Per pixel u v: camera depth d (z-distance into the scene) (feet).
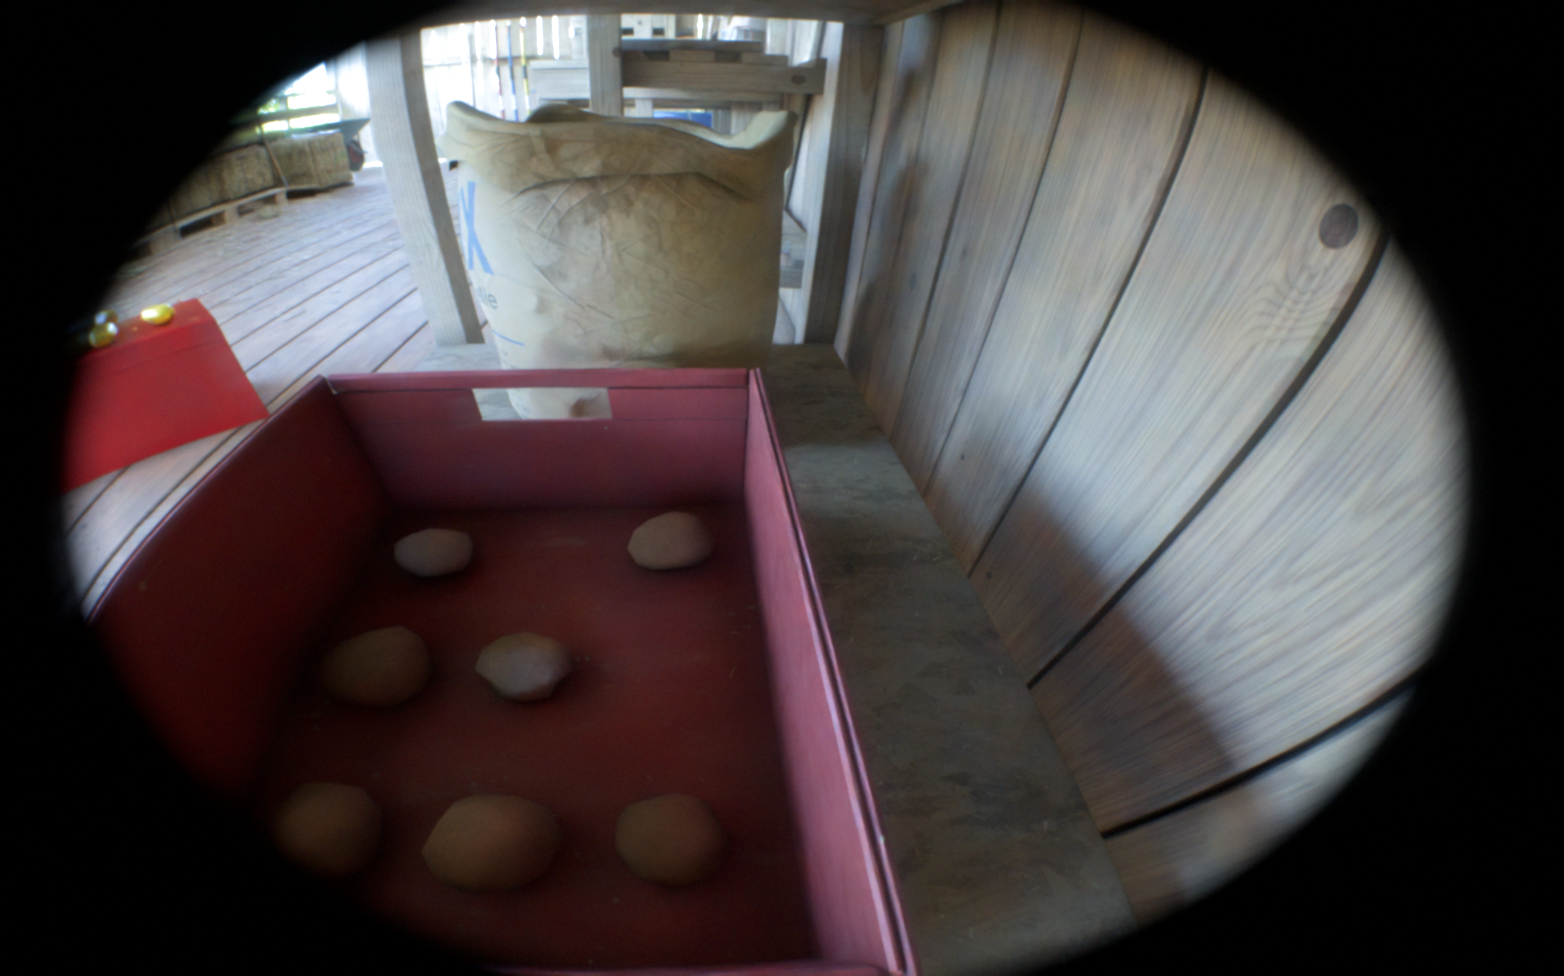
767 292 1.634
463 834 0.771
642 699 1.139
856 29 1.826
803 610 0.758
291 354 3.927
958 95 1.656
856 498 1.772
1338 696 0.667
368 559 1.415
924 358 2.110
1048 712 1.379
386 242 7.040
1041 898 0.836
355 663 1.022
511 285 1.408
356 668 1.015
